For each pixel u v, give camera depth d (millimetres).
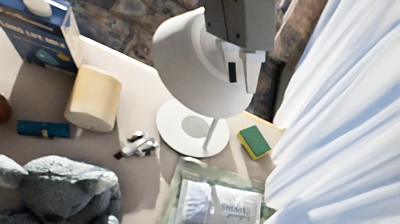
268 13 294
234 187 700
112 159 549
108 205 509
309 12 703
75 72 529
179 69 394
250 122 795
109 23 841
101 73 515
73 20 467
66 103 524
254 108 1122
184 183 616
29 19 414
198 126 671
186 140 643
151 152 587
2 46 484
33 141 479
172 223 584
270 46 319
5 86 474
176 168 620
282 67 1290
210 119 697
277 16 1021
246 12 276
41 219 434
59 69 520
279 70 1332
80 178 380
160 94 645
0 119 445
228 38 317
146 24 909
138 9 904
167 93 657
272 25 305
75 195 382
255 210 717
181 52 375
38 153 480
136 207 555
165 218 580
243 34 292
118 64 602
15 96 479
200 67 379
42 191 351
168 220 579
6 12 402
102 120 503
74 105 476
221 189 664
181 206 599
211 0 316
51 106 508
